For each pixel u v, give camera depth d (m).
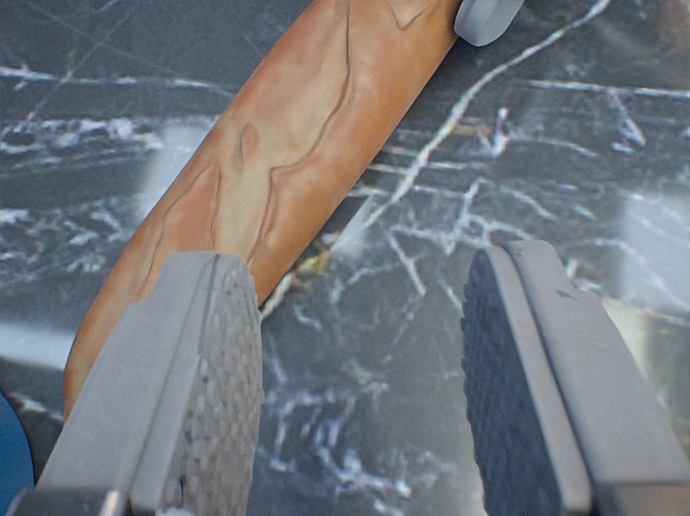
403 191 0.216
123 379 0.069
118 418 0.064
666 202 0.209
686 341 0.194
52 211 0.222
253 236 0.183
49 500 0.056
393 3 0.203
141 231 0.187
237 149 0.189
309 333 0.202
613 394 0.063
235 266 0.093
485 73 0.229
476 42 0.202
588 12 0.235
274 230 0.184
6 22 0.250
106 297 0.179
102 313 0.176
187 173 0.189
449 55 0.233
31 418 0.199
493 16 0.194
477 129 0.222
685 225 0.206
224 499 0.082
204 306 0.079
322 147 0.190
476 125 0.223
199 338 0.074
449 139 0.222
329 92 0.193
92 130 0.232
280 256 0.187
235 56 0.238
